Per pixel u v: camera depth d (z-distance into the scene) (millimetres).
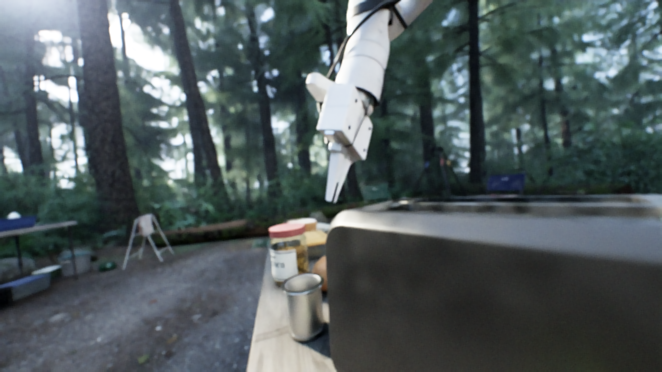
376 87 302
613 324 81
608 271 81
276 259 419
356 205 6081
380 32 305
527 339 100
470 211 170
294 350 258
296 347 263
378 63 305
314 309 273
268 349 264
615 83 8849
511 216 115
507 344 105
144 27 14055
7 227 2058
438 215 140
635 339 77
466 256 117
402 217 157
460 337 121
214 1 11485
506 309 105
